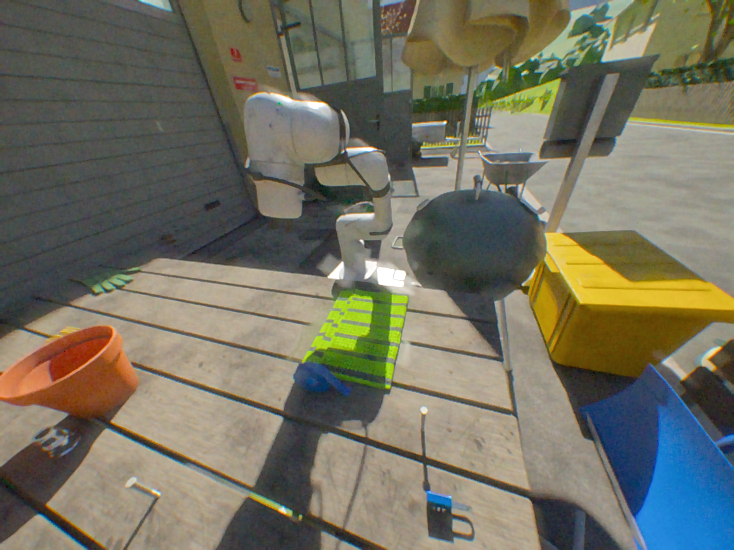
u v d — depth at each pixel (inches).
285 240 110.38
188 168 101.56
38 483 13.66
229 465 13.54
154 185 90.43
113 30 75.75
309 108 11.73
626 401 34.83
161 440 14.99
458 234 26.85
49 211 67.10
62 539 11.60
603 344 40.36
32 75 62.23
